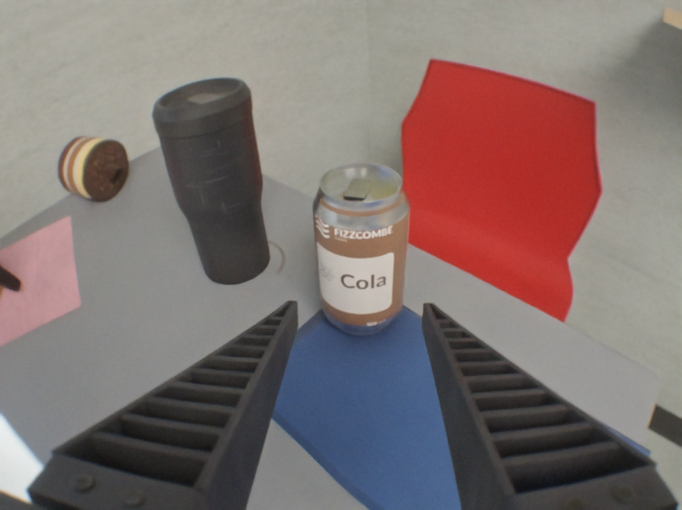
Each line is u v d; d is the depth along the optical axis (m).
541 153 0.724
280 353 0.137
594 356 0.307
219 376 0.108
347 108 1.062
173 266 0.426
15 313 0.378
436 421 0.280
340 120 1.063
